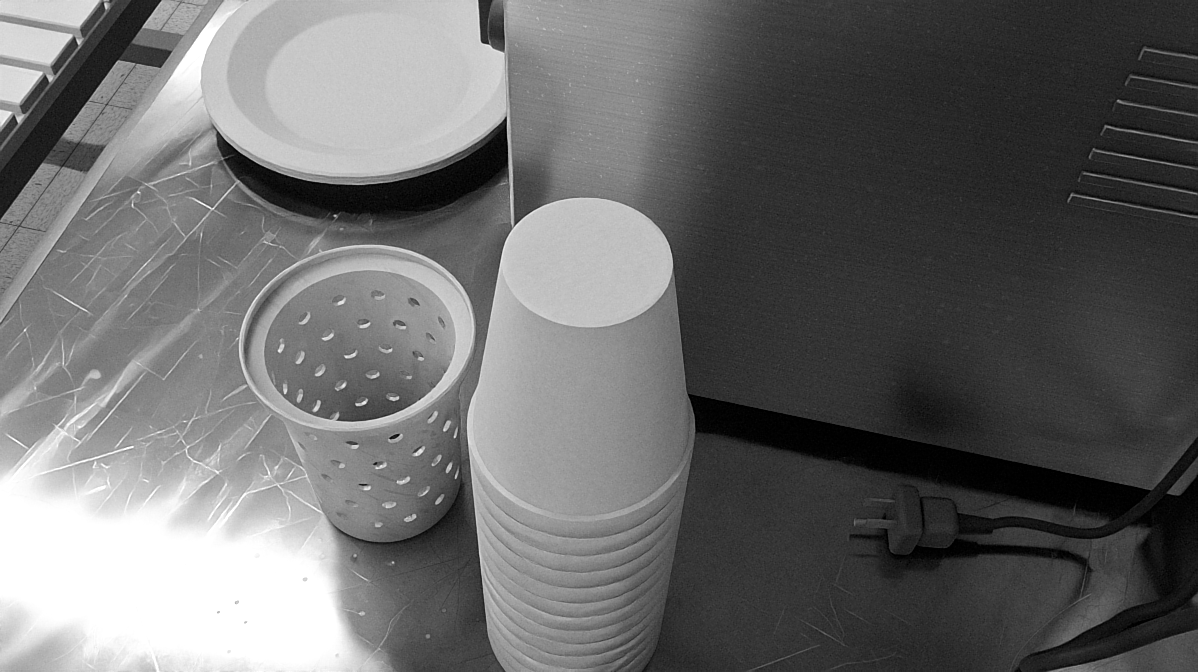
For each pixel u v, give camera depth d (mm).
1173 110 465
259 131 797
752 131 524
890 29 468
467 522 656
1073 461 656
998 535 662
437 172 818
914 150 512
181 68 873
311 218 788
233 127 799
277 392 550
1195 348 566
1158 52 446
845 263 576
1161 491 611
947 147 507
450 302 584
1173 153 483
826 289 593
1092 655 503
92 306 738
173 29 2279
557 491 440
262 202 795
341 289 603
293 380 611
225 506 657
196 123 839
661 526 481
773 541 655
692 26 488
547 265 396
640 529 467
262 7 876
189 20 2297
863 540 658
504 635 566
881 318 601
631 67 512
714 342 646
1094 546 660
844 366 637
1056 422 633
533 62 522
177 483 664
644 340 395
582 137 550
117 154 818
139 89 2174
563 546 465
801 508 668
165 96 855
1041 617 633
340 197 801
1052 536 663
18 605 618
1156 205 505
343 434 532
